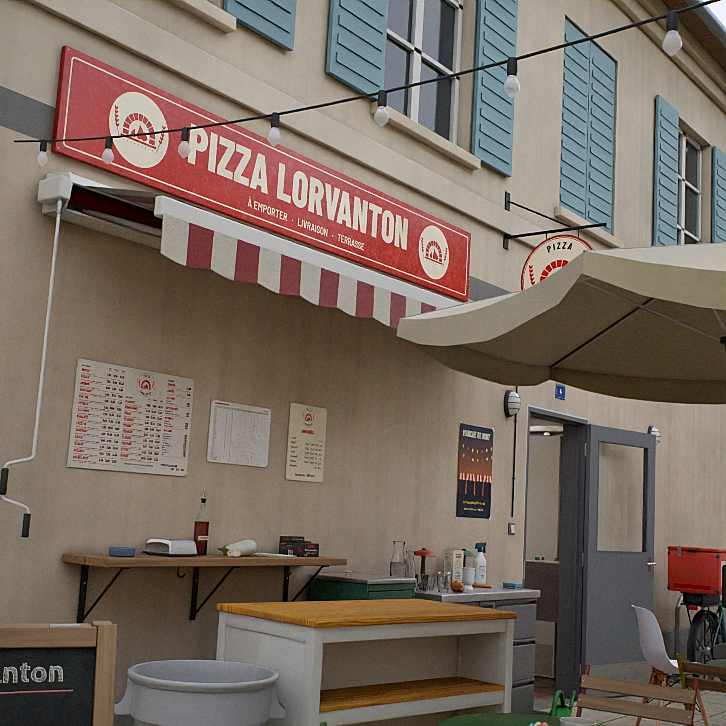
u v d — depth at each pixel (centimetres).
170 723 351.8
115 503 443.4
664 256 315.2
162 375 466.7
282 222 532.5
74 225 433.2
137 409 454.5
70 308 429.7
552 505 898.1
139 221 447.6
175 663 399.1
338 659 433.7
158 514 462.0
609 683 365.6
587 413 812.2
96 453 435.9
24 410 410.1
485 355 459.6
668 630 921.3
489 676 471.6
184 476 475.0
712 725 710.8
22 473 408.1
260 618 412.0
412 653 464.8
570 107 815.9
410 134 631.9
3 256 405.8
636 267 294.9
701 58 1018.7
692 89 1034.6
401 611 443.3
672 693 353.0
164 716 352.8
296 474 535.8
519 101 747.2
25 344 411.8
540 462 911.6
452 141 690.5
